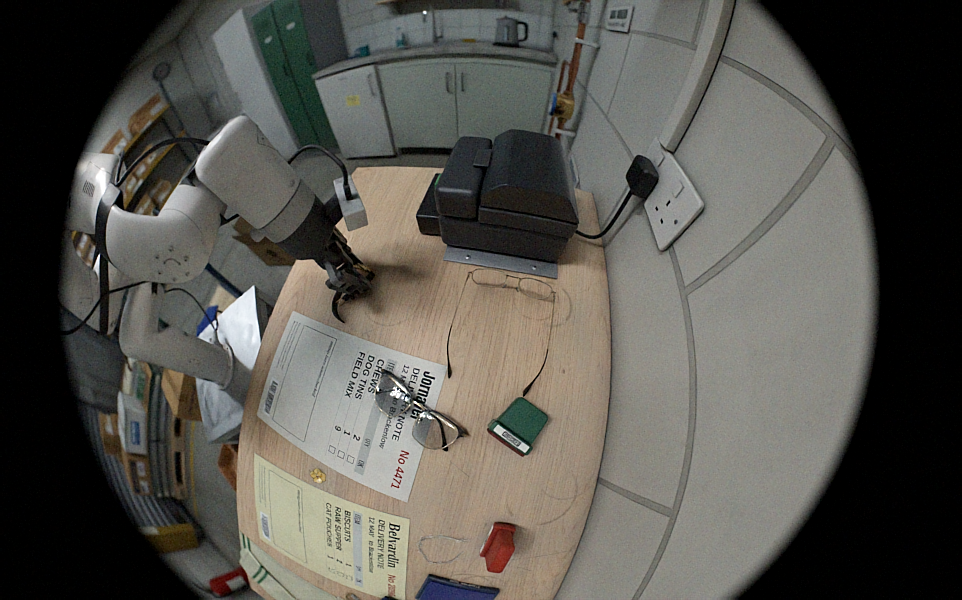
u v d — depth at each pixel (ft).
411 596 0.423
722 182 0.378
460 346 1.063
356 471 0.779
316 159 6.160
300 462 0.765
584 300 1.158
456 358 1.038
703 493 0.228
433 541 0.631
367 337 1.079
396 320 1.119
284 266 4.188
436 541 0.631
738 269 0.346
